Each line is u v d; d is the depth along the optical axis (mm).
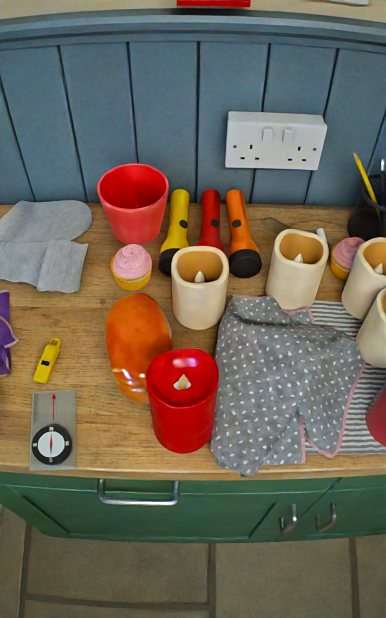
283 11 597
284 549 1349
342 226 839
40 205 868
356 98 696
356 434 629
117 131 760
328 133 753
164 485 735
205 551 1351
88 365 691
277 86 688
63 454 607
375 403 605
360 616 1219
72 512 981
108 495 802
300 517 962
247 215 853
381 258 708
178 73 675
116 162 812
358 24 588
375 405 604
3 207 870
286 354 612
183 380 529
